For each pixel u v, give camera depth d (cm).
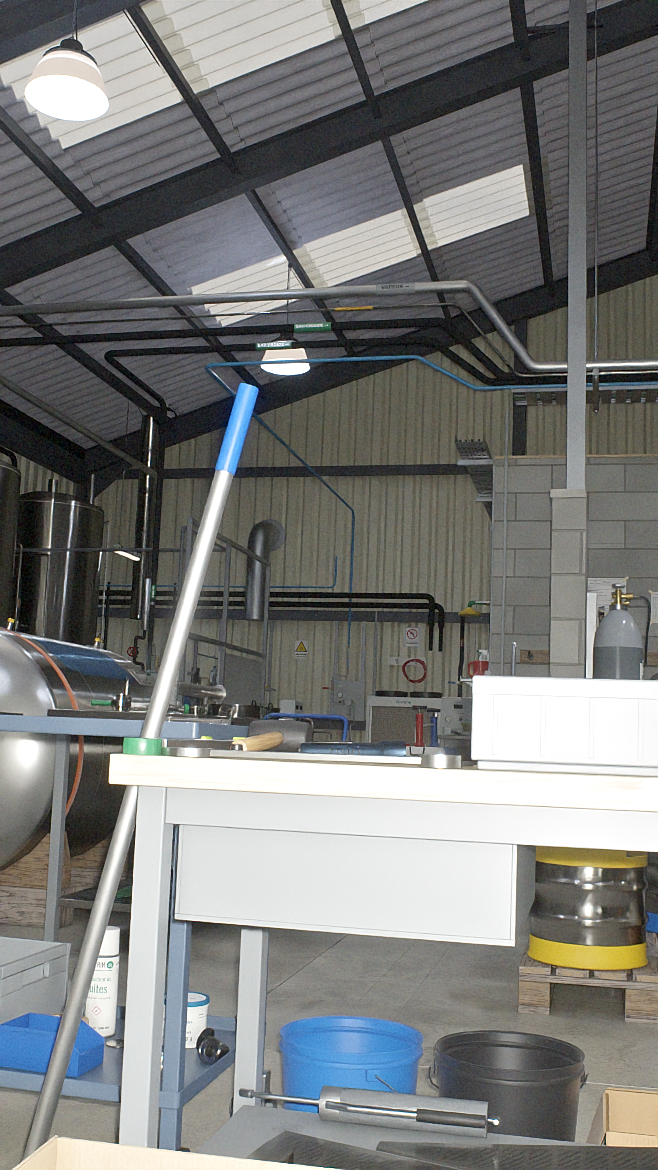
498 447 1302.7
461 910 145.7
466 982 396.0
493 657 787.9
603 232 1215.4
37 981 227.7
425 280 1215.0
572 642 502.2
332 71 827.2
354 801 146.2
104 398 1284.0
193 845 155.0
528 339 1311.8
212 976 389.2
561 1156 172.0
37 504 1127.1
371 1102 183.5
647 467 781.0
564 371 719.0
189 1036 225.1
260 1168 126.4
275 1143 173.3
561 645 503.1
